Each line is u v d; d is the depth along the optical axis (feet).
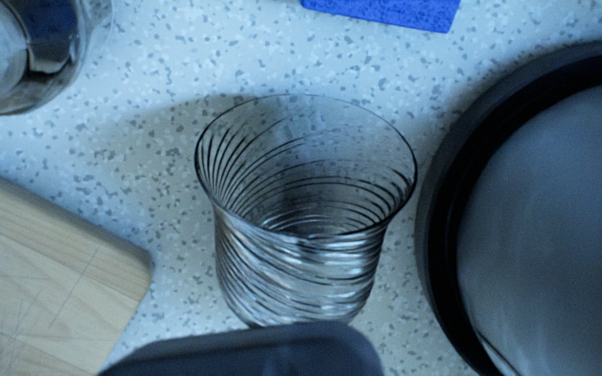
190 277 1.476
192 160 1.424
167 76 1.386
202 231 1.457
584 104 1.281
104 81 1.381
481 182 1.338
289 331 0.497
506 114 1.388
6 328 1.410
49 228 1.374
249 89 1.402
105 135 1.403
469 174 1.387
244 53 1.386
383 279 1.504
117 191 1.428
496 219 1.258
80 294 1.406
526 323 1.145
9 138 1.392
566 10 1.410
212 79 1.393
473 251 1.307
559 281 1.081
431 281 1.431
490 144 1.375
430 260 1.424
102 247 1.389
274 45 1.387
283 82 1.403
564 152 1.205
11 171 1.406
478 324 1.334
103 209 1.434
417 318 1.528
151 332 1.496
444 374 1.559
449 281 1.465
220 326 1.503
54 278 1.395
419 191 1.468
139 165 1.420
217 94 1.400
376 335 1.530
